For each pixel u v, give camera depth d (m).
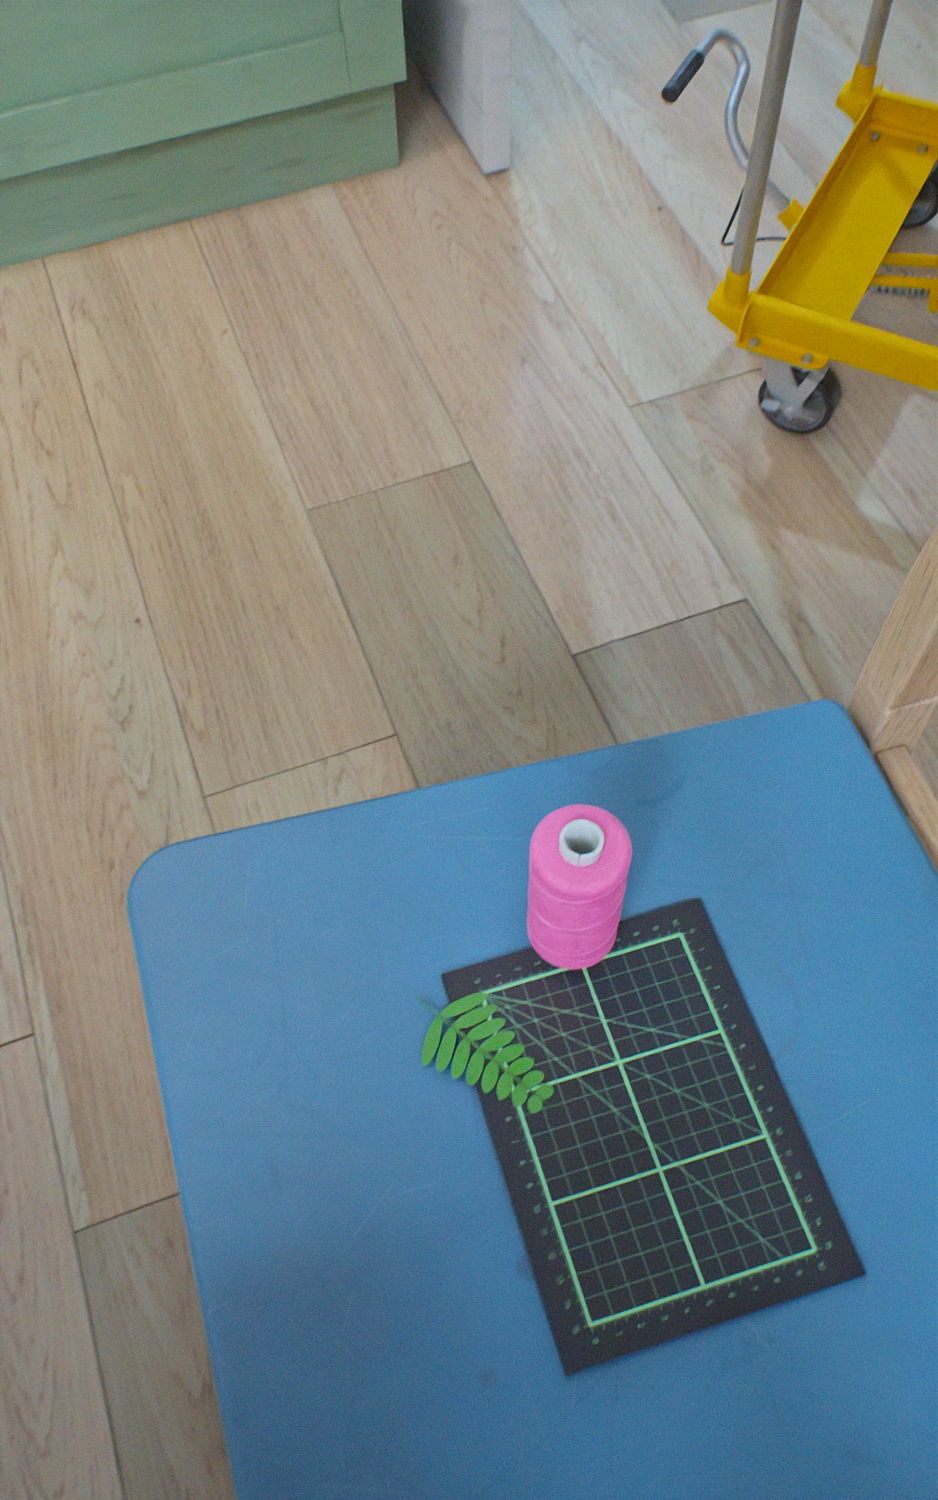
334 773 1.194
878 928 0.612
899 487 1.350
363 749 1.207
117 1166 1.012
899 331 1.474
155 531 1.358
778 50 1.080
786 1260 0.533
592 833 0.534
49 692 1.254
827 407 1.344
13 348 1.517
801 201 1.603
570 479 1.374
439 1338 0.526
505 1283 0.536
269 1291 0.538
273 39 1.424
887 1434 0.501
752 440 1.394
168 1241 0.982
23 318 1.544
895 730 0.672
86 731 1.229
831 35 1.790
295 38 1.431
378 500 1.369
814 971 0.602
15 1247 0.984
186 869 0.643
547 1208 0.548
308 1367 0.522
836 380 1.343
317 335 1.508
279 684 1.249
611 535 1.331
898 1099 0.569
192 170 1.577
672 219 1.594
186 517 1.367
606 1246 0.539
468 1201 0.553
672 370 1.454
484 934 0.618
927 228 1.566
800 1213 0.543
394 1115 0.574
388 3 1.427
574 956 0.580
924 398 1.416
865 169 1.459
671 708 1.218
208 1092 0.583
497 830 0.647
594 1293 0.530
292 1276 0.540
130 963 1.102
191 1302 0.958
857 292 1.352
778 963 0.604
